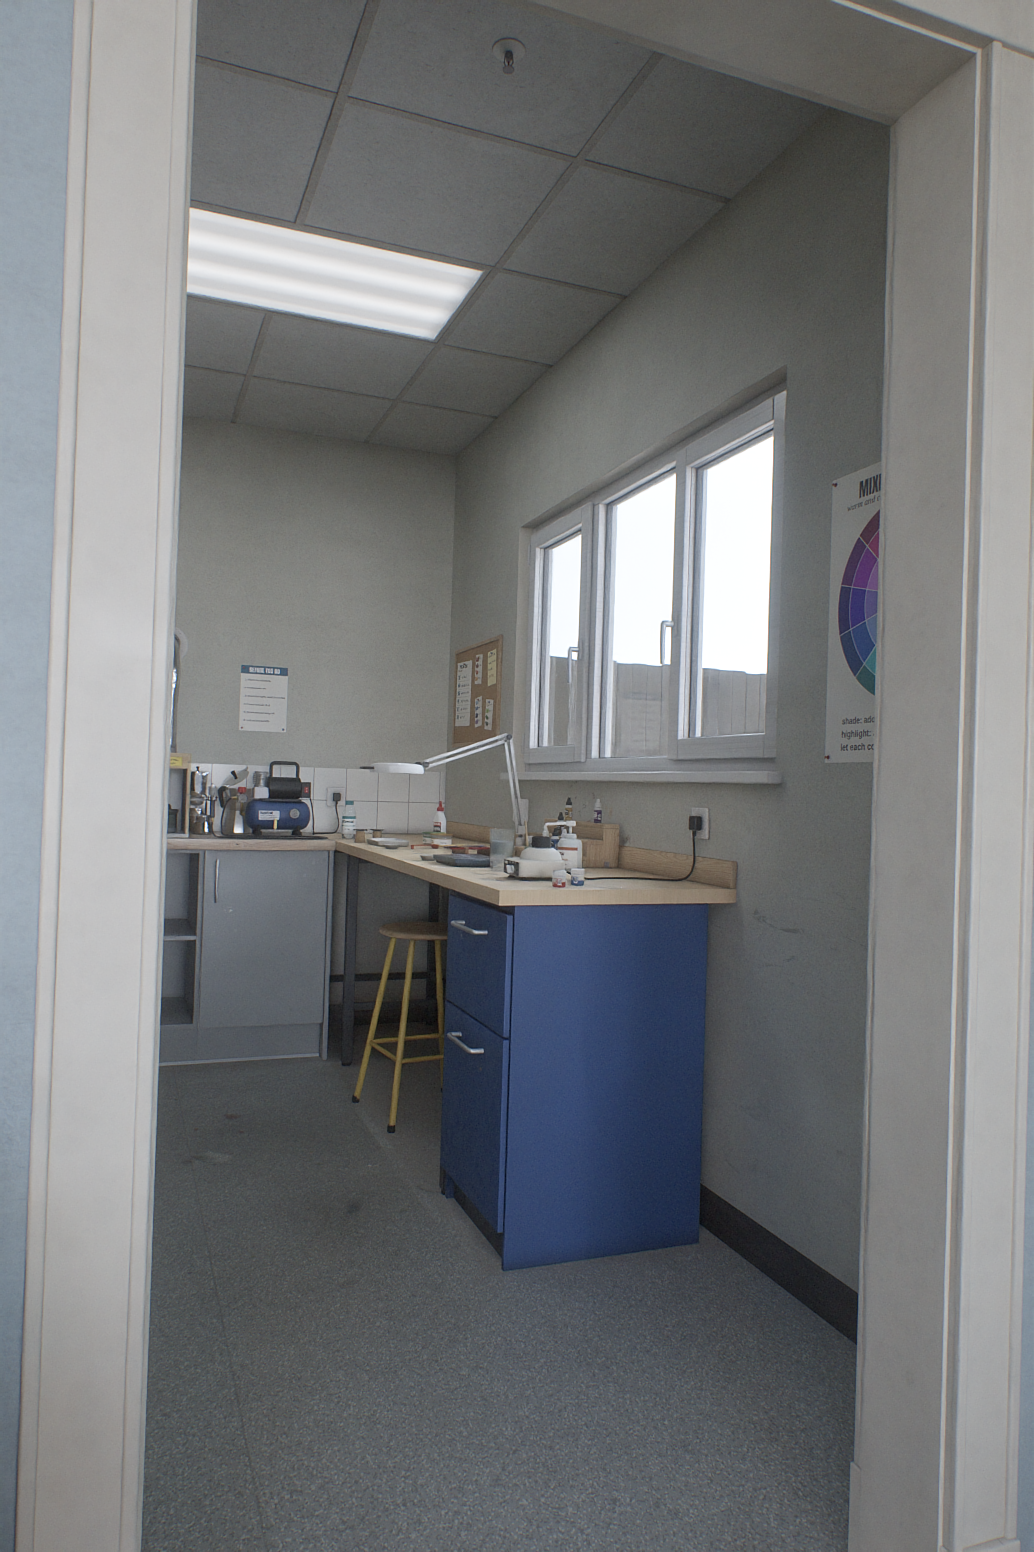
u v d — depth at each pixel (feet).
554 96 7.913
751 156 8.576
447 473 16.589
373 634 16.158
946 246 4.718
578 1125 8.258
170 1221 8.743
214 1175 9.784
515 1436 5.998
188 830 13.609
